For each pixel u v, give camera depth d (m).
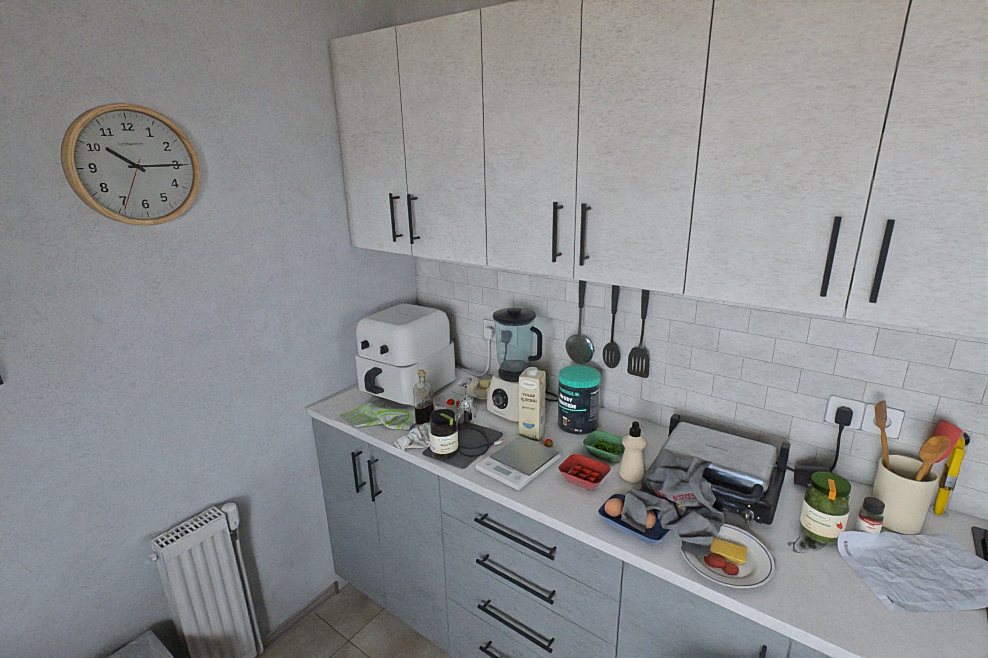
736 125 1.091
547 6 1.260
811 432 1.475
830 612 1.045
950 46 0.871
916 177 0.943
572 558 1.345
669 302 1.617
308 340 1.886
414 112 1.598
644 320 1.647
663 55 1.137
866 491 1.401
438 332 1.939
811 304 1.099
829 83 0.980
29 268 1.225
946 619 1.025
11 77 1.143
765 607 1.059
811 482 1.216
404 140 1.654
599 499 1.390
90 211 1.299
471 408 1.885
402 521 1.775
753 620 1.064
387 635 2.024
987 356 1.201
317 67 1.723
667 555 1.197
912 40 0.897
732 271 1.175
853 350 1.358
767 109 1.050
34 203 1.211
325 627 2.063
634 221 1.279
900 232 0.978
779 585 1.111
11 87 1.146
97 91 1.268
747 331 1.503
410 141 1.640
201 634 1.643
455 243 1.645
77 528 1.400
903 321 1.013
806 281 1.093
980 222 0.909
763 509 1.272
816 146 1.019
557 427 1.748
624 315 1.721
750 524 1.289
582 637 1.404
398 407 1.903
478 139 1.485
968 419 1.254
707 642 1.167
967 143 0.891
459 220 1.610
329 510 2.069
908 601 1.065
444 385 2.038
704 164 1.148
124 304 1.395
